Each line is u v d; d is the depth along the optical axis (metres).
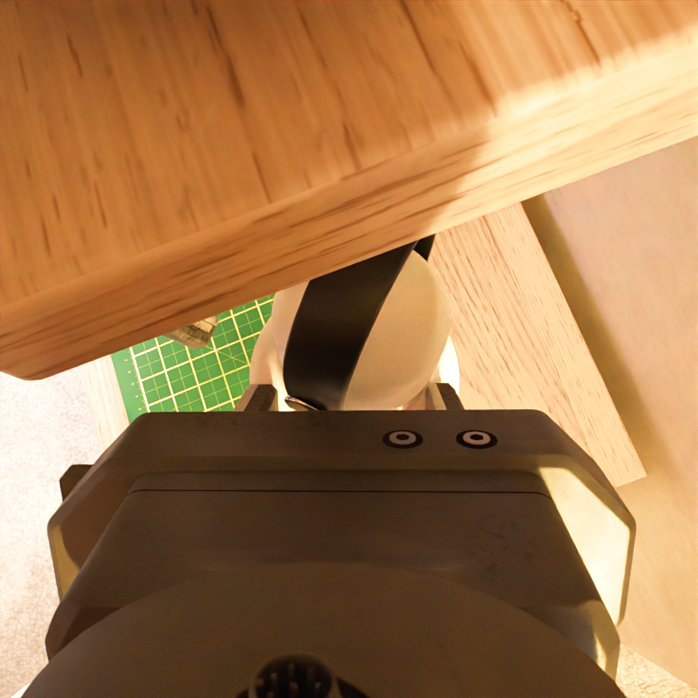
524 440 0.141
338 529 0.116
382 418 0.152
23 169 0.084
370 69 0.081
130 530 0.117
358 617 0.069
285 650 0.064
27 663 1.444
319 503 0.124
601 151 0.091
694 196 0.382
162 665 0.066
